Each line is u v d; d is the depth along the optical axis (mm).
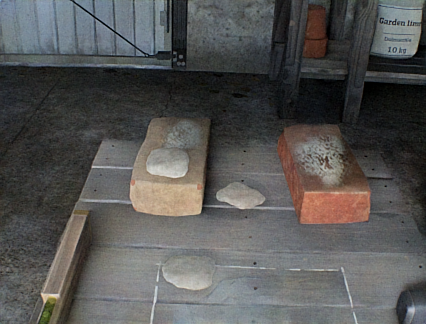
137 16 2618
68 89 2425
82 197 865
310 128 983
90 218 815
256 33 2585
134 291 679
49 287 601
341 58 2254
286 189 910
